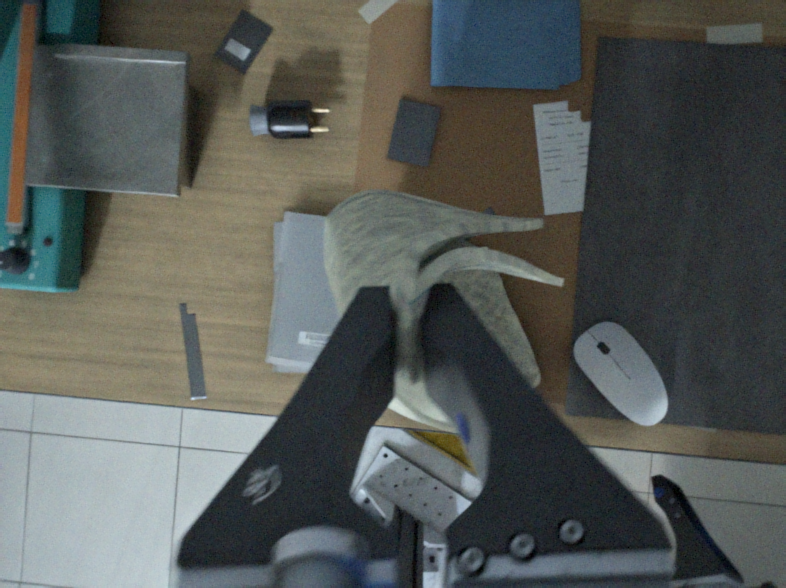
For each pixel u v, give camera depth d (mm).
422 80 581
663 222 569
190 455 1518
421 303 156
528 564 106
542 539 108
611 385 550
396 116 579
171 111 538
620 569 104
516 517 112
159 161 539
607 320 573
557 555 107
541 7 570
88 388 602
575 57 571
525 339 562
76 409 1532
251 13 588
